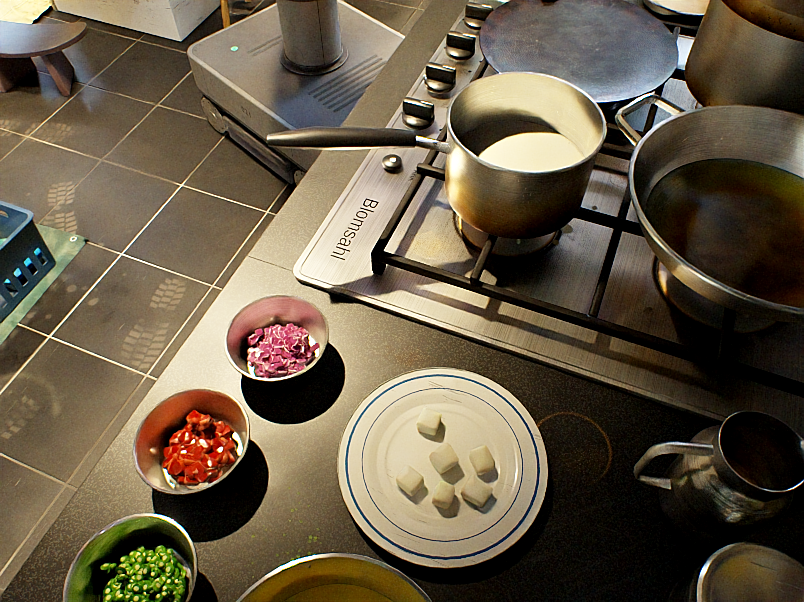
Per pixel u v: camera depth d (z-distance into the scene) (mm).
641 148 586
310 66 1897
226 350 559
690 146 631
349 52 1970
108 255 1870
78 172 2076
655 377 579
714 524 462
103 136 2179
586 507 517
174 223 1942
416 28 921
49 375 1637
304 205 716
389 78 852
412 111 768
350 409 569
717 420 556
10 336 1708
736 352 593
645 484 528
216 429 537
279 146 558
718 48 682
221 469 530
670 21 927
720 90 698
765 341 601
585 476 532
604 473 533
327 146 561
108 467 539
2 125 2216
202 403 549
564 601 476
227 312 632
